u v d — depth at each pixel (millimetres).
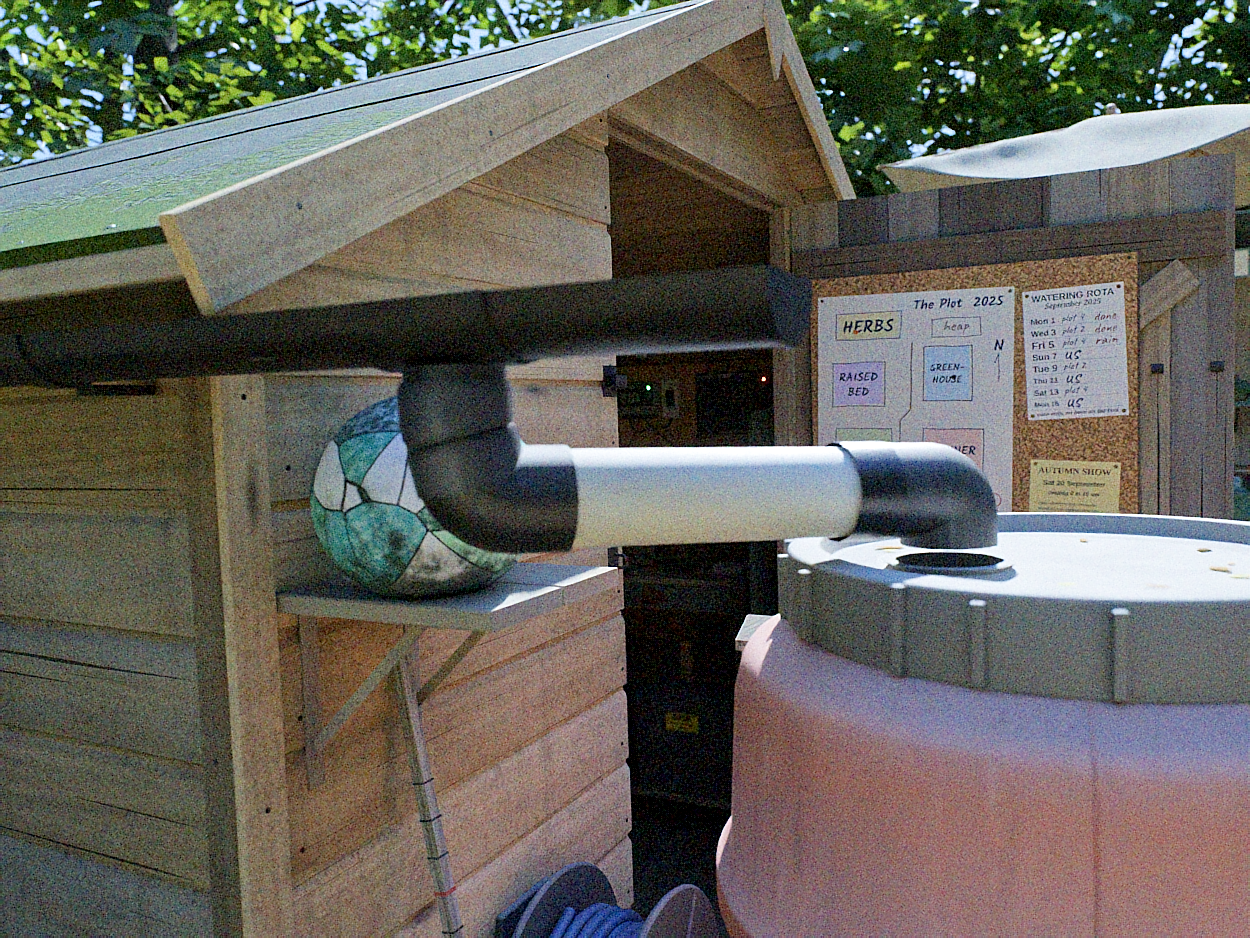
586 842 1440
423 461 618
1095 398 2000
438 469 614
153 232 758
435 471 616
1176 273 1934
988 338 2080
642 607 3004
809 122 2061
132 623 942
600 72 1235
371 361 647
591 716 1456
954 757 585
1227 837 525
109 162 1772
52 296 835
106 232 787
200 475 865
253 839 879
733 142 1980
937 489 720
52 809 1022
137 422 918
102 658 966
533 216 1316
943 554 809
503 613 816
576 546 666
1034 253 2042
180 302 861
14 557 1024
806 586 734
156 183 1100
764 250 2623
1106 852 540
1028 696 596
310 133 1236
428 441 615
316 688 958
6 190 1773
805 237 2267
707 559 3264
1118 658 568
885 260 2173
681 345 553
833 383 2229
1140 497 2008
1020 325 2051
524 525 629
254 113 2167
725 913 766
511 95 1057
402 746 1076
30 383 825
